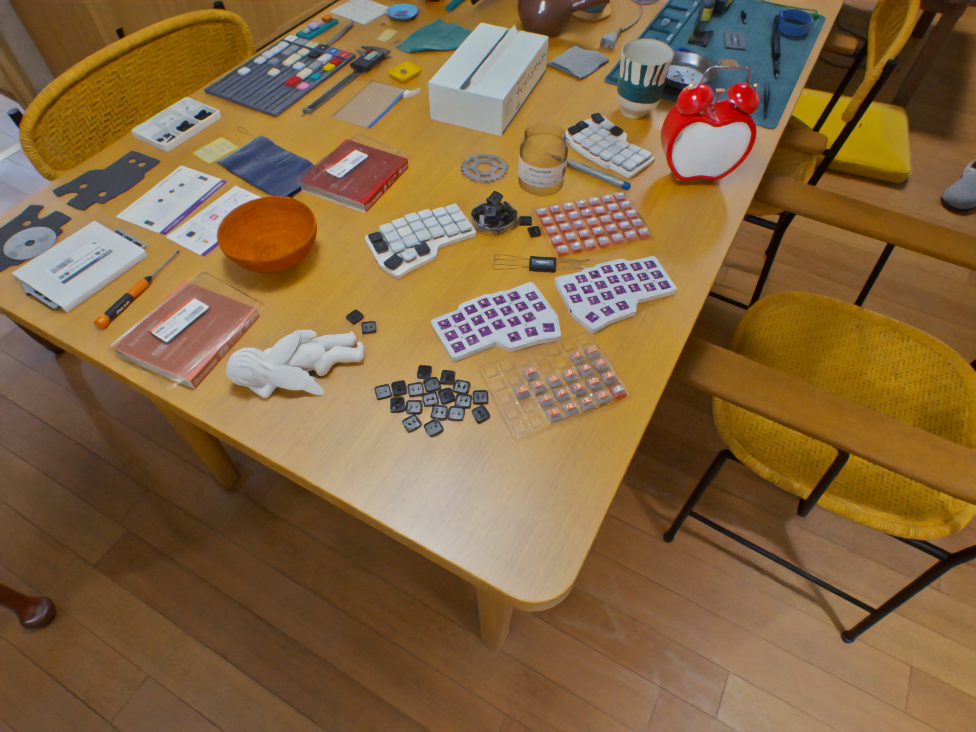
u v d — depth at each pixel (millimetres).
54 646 1175
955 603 1245
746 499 1375
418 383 678
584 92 1045
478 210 827
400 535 580
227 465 1326
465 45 1011
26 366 1567
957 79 2474
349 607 1225
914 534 888
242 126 972
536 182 855
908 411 1018
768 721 1116
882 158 2044
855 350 1093
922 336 1113
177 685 1138
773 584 1263
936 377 1060
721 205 871
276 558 1282
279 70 1061
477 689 1141
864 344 1101
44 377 1548
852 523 1344
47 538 1301
